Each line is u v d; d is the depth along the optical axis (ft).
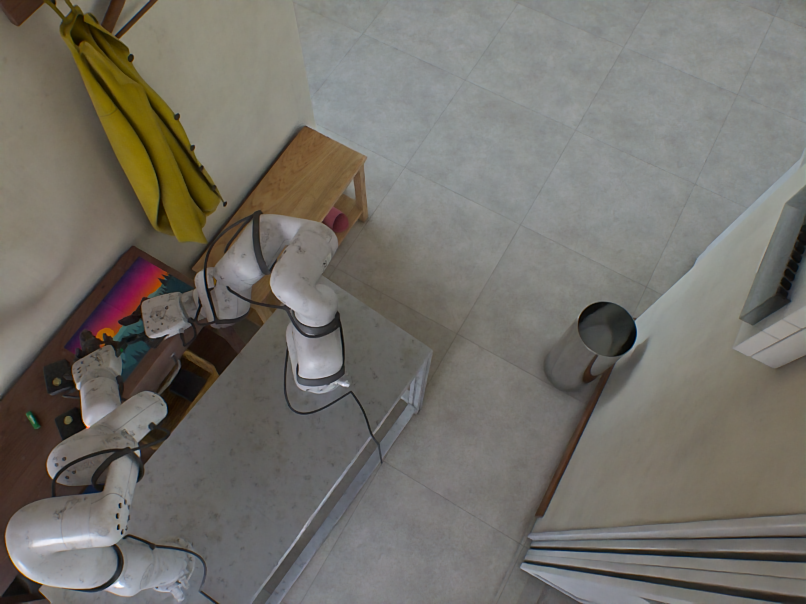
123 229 5.572
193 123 5.727
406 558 7.116
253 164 7.081
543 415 7.742
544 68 9.850
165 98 5.222
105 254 5.518
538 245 8.649
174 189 5.049
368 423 5.181
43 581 3.129
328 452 5.111
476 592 6.981
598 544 4.763
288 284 3.522
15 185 4.293
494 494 7.383
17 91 3.953
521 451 7.574
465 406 7.786
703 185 9.020
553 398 7.824
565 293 8.372
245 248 3.733
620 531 4.236
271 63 6.397
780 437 2.854
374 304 8.313
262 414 5.231
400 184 9.030
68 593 4.712
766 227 4.704
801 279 2.917
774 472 2.743
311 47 10.019
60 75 4.182
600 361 6.547
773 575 2.465
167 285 5.552
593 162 9.173
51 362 5.285
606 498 4.998
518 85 9.721
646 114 9.506
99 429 3.662
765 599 2.571
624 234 8.714
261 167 7.283
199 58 5.359
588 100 9.608
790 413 2.881
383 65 9.876
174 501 4.965
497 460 7.534
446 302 8.323
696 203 8.905
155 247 6.153
